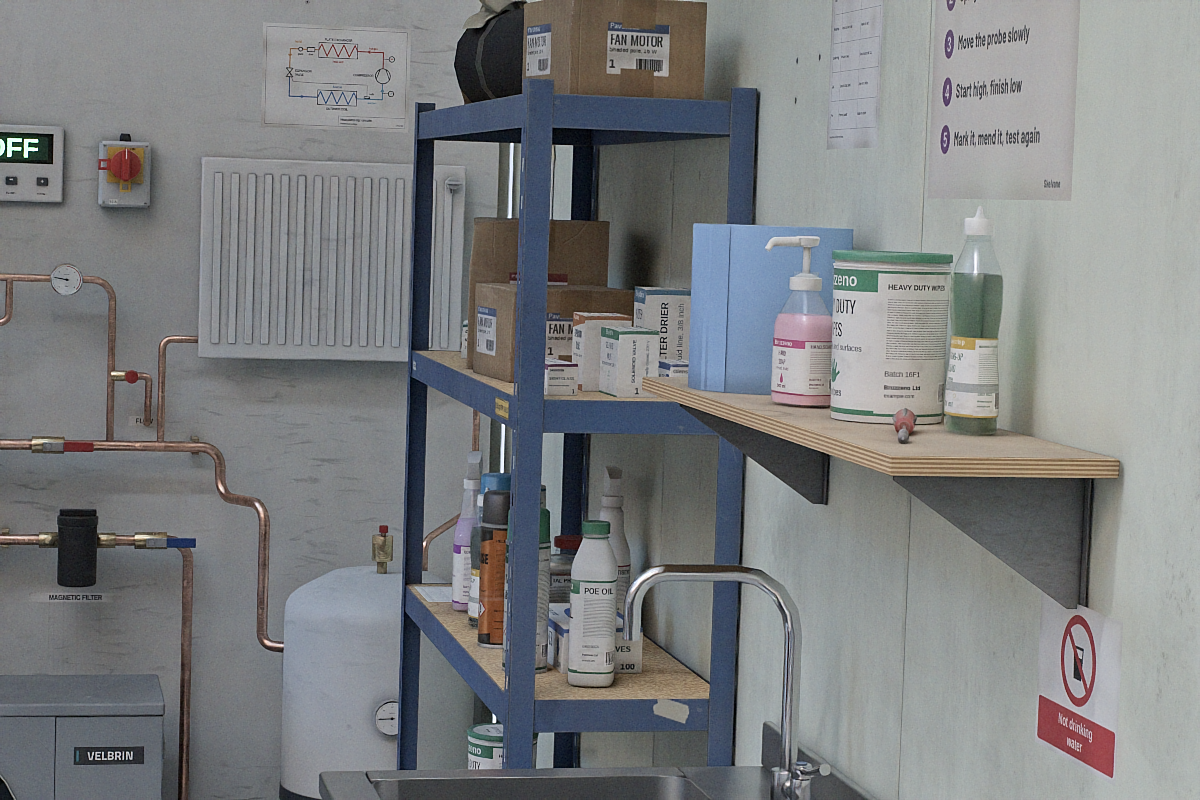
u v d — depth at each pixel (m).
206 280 5.305
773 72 3.596
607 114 3.617
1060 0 2.570
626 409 3.655
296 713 5.170
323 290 5.355
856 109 3.205
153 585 5.406
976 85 2.796
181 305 5.373
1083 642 2.487
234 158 5.299
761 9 3.661
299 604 5.170
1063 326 2.568
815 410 2.875
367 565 5.494
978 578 2.786
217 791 5.467
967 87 2.823
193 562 5.419
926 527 2.951
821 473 3.319
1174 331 2.317
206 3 5.335
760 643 3.611
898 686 3.035
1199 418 2.265
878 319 2.708
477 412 5.457
